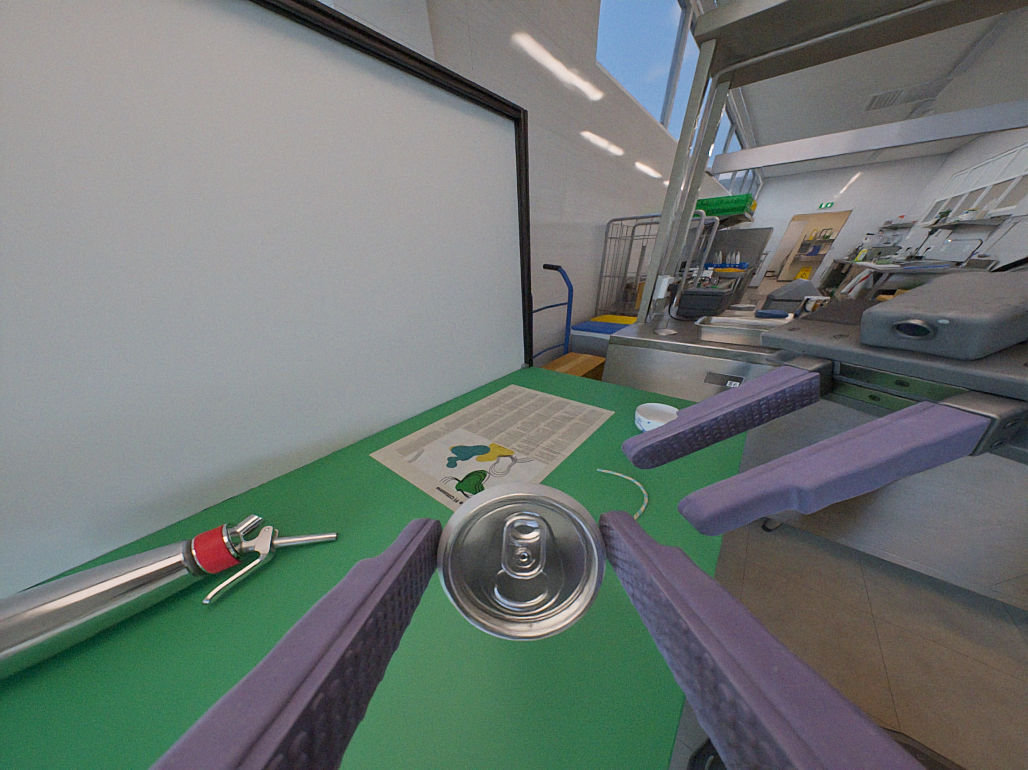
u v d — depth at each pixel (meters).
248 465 0.445
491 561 0.102
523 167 0.596
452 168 0.504
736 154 0.936
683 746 0.616
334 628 0.060
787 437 0.808
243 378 0.399
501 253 0.668
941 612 0.825
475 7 0.833
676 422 0.139
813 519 0.901
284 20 0.306
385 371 0.561
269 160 0.337
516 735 0.215
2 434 0.277
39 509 0.311
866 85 2.877
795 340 0.140
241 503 0.433
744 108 3.235
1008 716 0.641
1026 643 0.756
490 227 0.615
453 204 0.531
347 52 0.351
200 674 0.253
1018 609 0.826
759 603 0.859
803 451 0.102
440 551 0.109
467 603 0.095
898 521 0.769
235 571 0.337
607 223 1.825
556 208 1.447
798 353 0.157
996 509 0.644
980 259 2.898
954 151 4.942
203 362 0.362
